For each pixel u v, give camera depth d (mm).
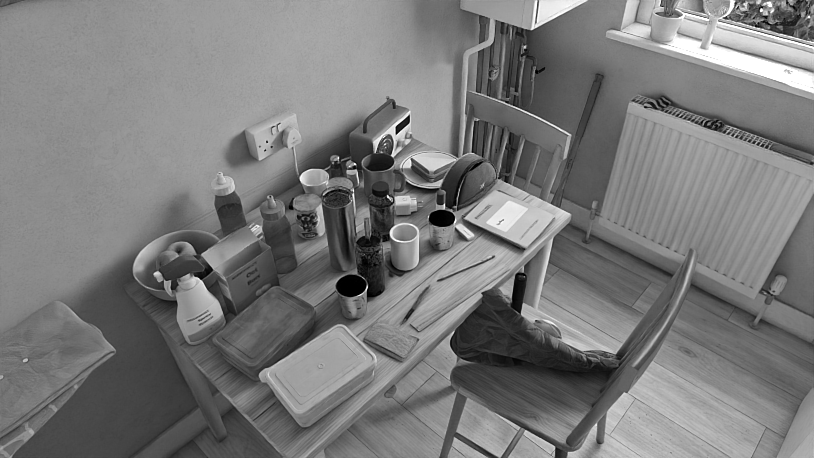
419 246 1538
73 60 1144
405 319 1338
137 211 1408
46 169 1199
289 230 1595
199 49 1340
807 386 2043
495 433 1933
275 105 1584
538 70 2447
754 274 2110
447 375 2111
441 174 1740
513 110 1834
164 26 1253
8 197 1166
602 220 2479
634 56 2123
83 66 1164
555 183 2696
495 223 1581
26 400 1053
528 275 1769
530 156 2719
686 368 2114
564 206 2708
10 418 1025
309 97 1664
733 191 2011
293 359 1186
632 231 2399
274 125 1559
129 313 1524
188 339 1284
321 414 1146
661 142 2108
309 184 1726
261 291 1381
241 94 1485
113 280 1443
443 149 2324
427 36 1936
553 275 2487
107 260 1405
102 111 1234
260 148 1558
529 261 1732
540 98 2512
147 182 1393
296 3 1486
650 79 2124
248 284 1334
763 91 1875
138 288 1436
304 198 1538
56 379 1087
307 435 1129
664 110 2062
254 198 1679
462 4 1974
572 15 2212
